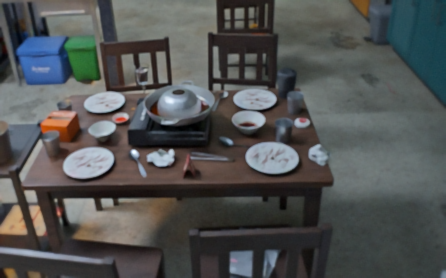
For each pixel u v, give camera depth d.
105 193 1.854
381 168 2.913
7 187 3.004
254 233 1.333
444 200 2.626
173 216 2.663
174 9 6.035
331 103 3.657
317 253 1.394
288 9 5.723
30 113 3.850
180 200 2.779
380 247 2.362
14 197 2.910
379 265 2.265
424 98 3.626
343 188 2.773
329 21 5.259
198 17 5.691
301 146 1.897
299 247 1.365
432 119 3.359
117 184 1.765
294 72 2.203
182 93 1.954
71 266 1.306
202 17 5.680
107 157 1.900
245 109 2.189
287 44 4.759
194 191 1.821
